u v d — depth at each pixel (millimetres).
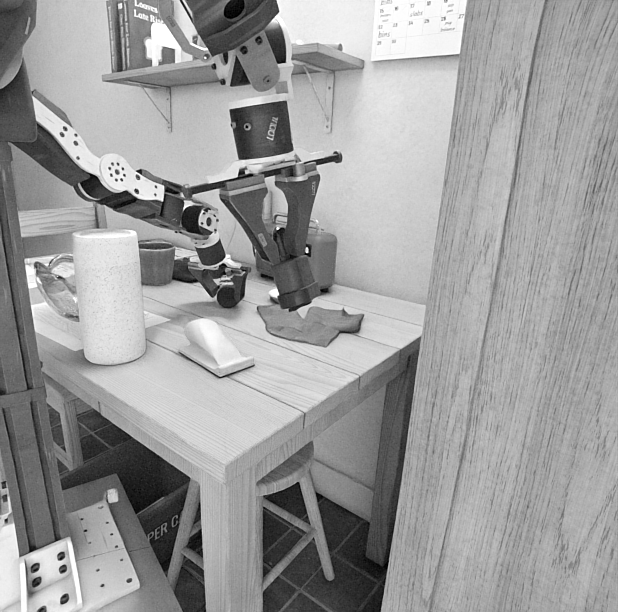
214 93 1436
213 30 324
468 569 572
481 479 534
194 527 1117
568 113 400
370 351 824
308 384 690
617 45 373
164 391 649
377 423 1327
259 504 934
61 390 1216
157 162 1692
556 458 474
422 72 1025
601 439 442
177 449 555
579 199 410
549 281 442
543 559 507
